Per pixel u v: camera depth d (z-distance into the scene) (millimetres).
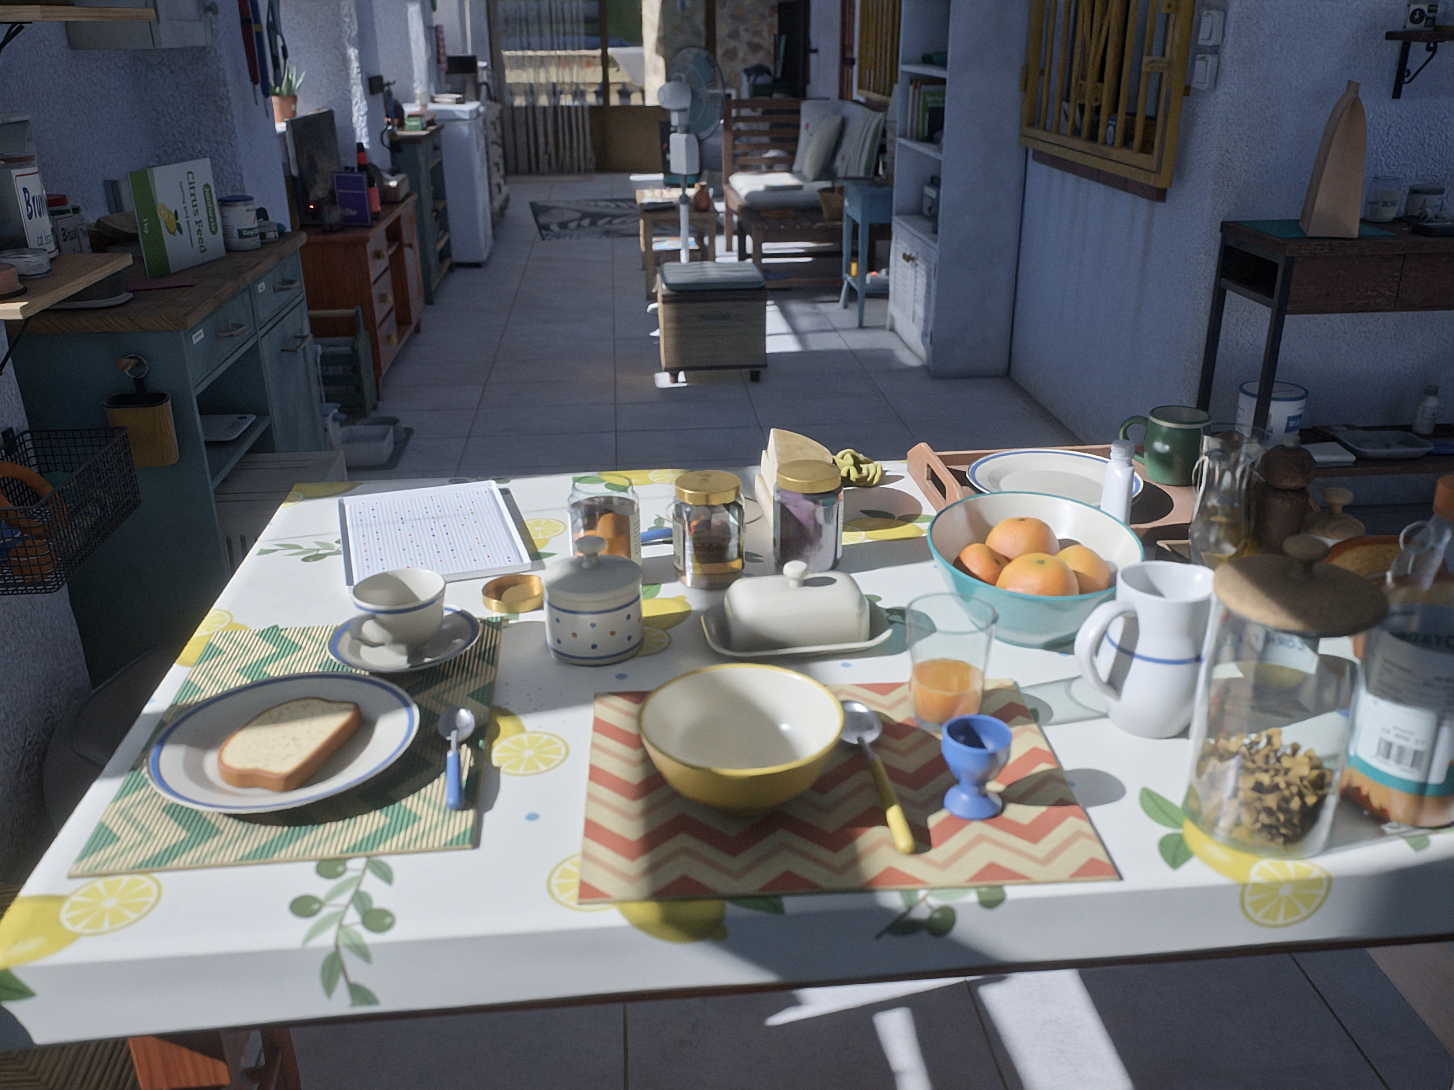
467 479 1573
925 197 5250
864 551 1354
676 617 1207
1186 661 960
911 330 5108
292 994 796
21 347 2241
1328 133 2898
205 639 1171
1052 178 4284
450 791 909
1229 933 854
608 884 829
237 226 2821
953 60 4365
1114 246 3773
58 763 2018
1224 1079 1640
